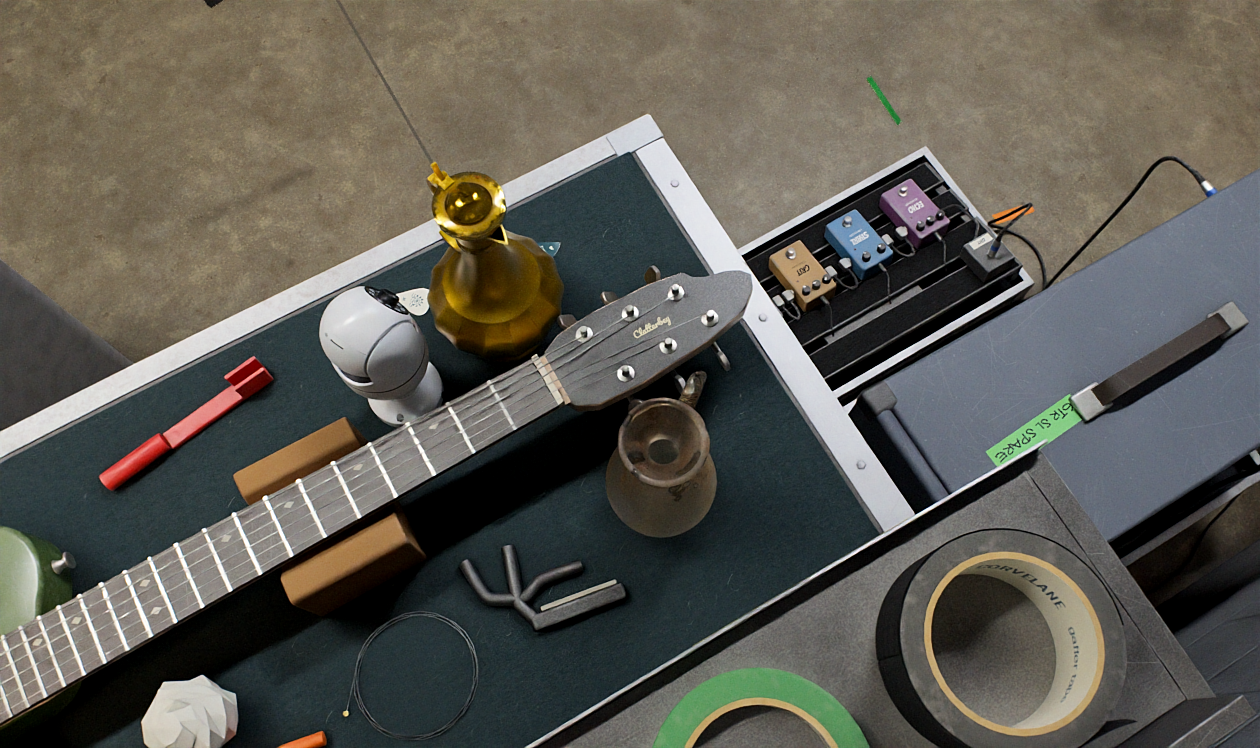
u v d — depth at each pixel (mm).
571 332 775
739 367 845
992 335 1148
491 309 768
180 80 2026
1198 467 1100
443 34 2063
